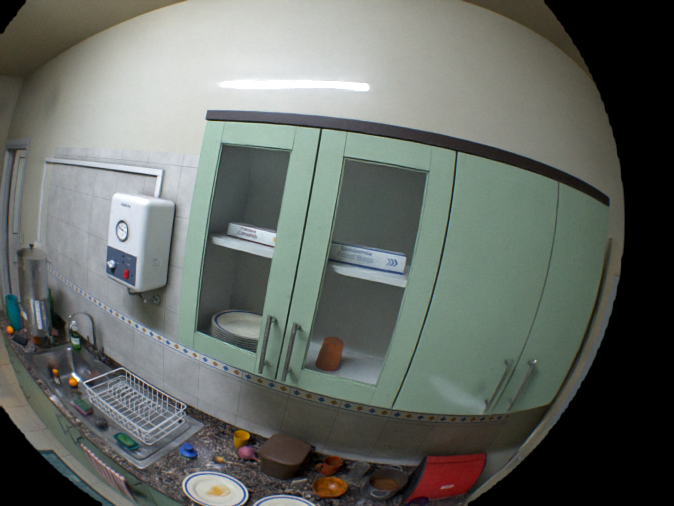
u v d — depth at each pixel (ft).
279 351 2.639
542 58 2.456
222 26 4.056
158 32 4.511
